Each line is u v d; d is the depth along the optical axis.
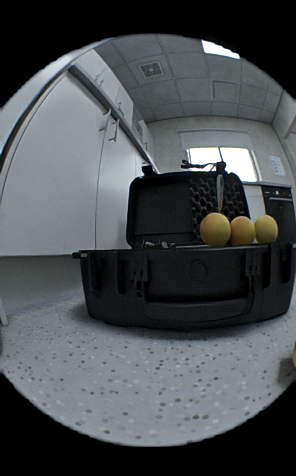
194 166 1.805
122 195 0.778
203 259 0.248
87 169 0.493
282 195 1.306
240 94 1.295
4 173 0.170
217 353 0.171
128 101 1.369
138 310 0.248
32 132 0.217
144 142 1.972
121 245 0.754
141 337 0.251
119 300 0.285
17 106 0.070
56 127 0.300
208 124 2.205
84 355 0.172
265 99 1.065
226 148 2.081
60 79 0.200
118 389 0.111
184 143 2.321
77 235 0.455
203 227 0.333
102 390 0.103
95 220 0.559
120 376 0.137
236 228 0.320
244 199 0.548
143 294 0.246
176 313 0.230
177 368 0.155
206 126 2.219
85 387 0.101
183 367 0.155
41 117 0.224
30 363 0.097
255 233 0.312
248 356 0.135
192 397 0.092
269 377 0.069
